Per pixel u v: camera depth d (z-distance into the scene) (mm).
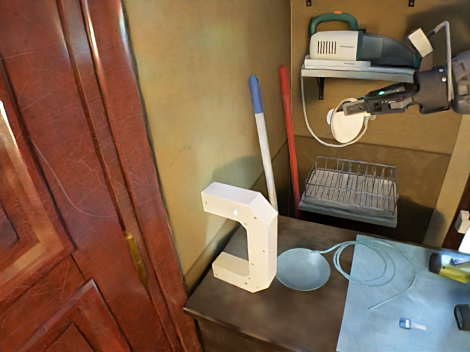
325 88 1051
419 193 1077
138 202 405
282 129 1078
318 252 619
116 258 399
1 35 213
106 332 395
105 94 323
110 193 376
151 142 429
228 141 671
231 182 724
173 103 461
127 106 354
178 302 549
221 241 726
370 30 884
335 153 1161
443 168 987
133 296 445
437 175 1010
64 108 290
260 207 469
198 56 501
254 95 726
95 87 316
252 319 514
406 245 634
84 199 335
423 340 430
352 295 535
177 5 422
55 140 287
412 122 966
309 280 575
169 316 543
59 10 260
